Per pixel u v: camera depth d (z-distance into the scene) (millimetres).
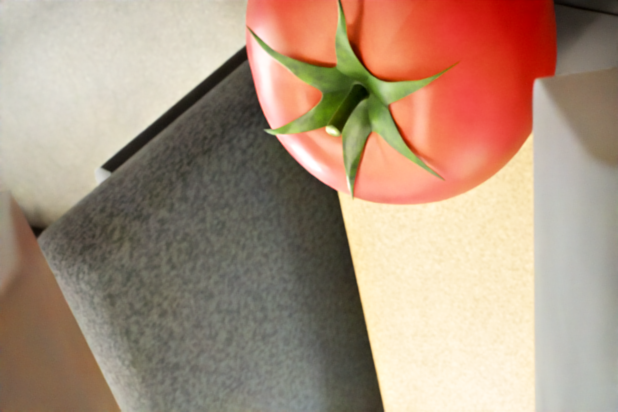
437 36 129
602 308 55
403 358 398
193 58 1381
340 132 140
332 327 536
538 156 74
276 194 422
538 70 138
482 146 141
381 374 418
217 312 420
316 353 531
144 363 387
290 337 494
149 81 1478
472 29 128
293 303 481
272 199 421
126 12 1376
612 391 57
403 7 127
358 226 341
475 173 147
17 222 65
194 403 436
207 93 387
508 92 135
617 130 54
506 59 131
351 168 151
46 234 336
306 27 136
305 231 460
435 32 128
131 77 1494
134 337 373
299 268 471
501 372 368
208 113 374
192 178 364
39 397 52
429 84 134
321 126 149
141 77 1480
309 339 516
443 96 134
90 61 1516
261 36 144
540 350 88
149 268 363
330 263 499
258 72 152
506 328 344
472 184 152
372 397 642
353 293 542
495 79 133
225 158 377
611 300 53
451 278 337
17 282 52
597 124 56
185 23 1330
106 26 1425
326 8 133
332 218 480
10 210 65
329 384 567
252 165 396
